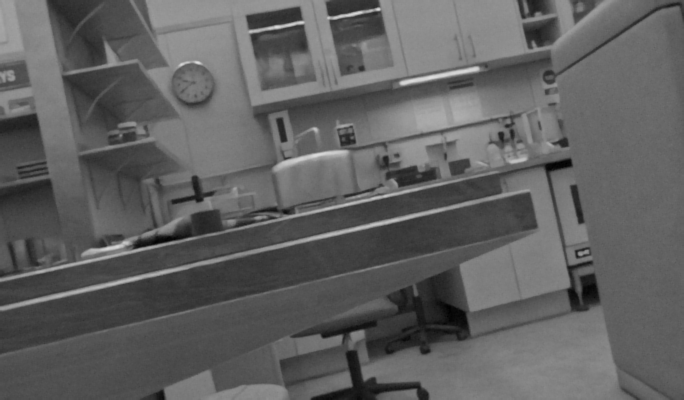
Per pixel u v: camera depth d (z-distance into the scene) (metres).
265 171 4.048
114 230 2.603
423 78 3.929
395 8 3.883
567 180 3.664
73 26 2.645
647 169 1.750
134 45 3.049
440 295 4.034
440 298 4.050
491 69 4.284
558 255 3.564
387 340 3.583
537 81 4.324
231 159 4.023
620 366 2.244
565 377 2.542
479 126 4.253
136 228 3.062
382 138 4.160
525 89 4.309
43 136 2.254
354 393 2.590
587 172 2.196
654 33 1.573
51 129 2.259
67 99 2.296
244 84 4.058
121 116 3.155
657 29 1.555
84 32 2.738
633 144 1.805
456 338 3.593
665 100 1.583
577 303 3.800
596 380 2.431
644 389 2.070
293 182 0.801
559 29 4.048
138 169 2.999
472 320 3.546
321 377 3.385
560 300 3.620
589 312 3.516
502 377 2.717
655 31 1.566
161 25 8.045
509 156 3.748
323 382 3.275
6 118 3.553
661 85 1.588
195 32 4.033
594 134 2.070
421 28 3.898
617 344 2.231
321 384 3.245
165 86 3.991
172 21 8.066
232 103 4.042
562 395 2.353
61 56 2.352
